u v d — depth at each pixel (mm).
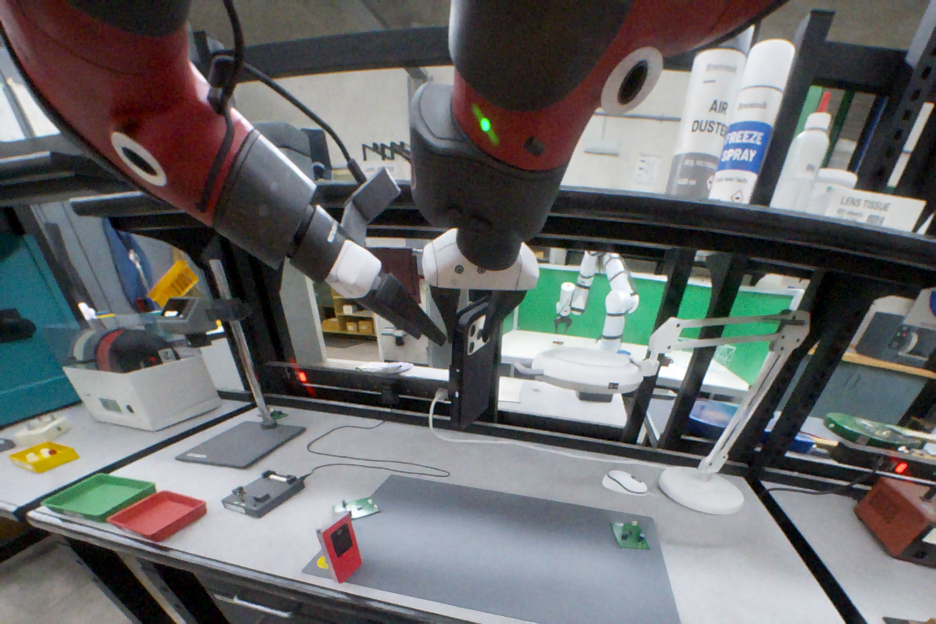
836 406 3201
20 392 880
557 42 133
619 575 566
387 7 2198
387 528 623
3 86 1781
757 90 411
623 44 145
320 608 613
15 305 831
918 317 601
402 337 4338
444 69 2756
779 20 1911
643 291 2886
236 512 634
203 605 848
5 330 819
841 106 560
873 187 555
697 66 373
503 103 159
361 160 3291
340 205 500
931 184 494
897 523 650
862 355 3171
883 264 426
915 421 4239
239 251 860
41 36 131
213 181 214
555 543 621
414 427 1009
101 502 623
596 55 140
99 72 145
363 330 5994
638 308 2973
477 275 290
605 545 626
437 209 218
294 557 551
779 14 1865
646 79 167
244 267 885
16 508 596
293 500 677
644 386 904
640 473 871
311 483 731
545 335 3166
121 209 542
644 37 148
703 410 1107
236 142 218
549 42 134
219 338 1382
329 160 830
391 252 1087
